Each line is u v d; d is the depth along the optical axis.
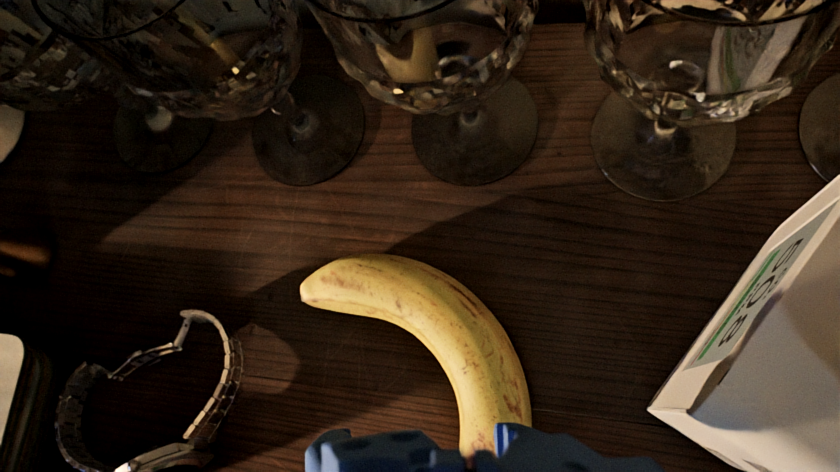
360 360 0.330
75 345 0.370
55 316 0.379
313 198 0.363
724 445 0.198
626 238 0.317
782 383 0.169
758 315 0.188
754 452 0.171
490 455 0.101
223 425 0.328
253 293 0.354
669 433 0.288
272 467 0.324
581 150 0.335
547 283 0.319
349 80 0.380
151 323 0.363
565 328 0.311
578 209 0.327
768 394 0.169
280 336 0.344
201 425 0.313
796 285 0.175
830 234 0.176
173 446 0.304
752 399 0.170
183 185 0.385
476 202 0.340
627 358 0.301
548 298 0.317
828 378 0.168
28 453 0.347
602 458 0.125
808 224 0.226
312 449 0.165
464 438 0.288
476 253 0.332
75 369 0.366
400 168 0.356
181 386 0.348
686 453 0.284
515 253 0.328
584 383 0.302
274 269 0.356
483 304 0.306
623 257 0.315
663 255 0.311
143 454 0.303
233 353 0.327
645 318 0.304
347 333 0.336
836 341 0.170
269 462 0.325
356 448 0.122
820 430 0.165
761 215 0.306
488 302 0.323
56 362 0.370
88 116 0.417
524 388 0.289
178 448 0.304
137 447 0.344
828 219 0.189
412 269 0.309
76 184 0.404
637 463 0.127
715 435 0.186
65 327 0.375
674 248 0.310
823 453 0.164
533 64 0.356
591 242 0.320
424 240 0.341
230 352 0.325
